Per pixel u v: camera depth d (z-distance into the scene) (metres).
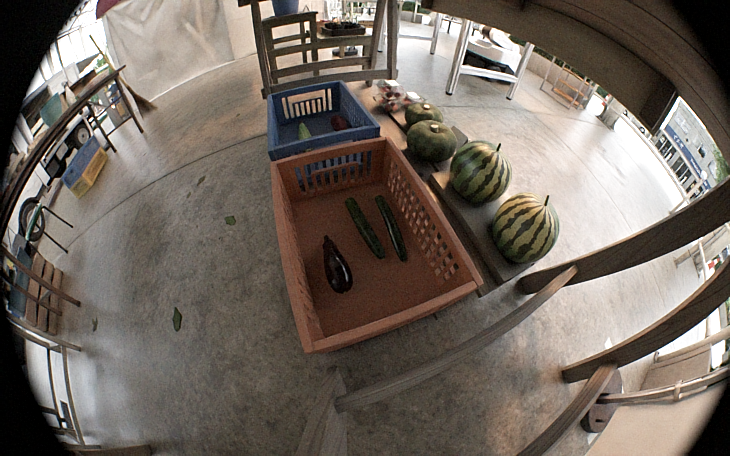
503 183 0.473
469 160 0.479
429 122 0.627
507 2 0.247
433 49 1.884
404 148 0.700
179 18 0.906
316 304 0.471
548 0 0.155
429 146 0.594
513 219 0.411
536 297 0.348
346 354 0.433
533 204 0.389
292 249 0.415
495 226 0.469
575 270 0.371
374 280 0.511
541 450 0.187
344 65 0.998
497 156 0.458
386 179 0.641
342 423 0.229
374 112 0.820
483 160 0.460
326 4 1.707
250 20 1.489
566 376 0.410
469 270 0.370
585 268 0.353
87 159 0.662
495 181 0.467
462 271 0.391
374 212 0.610
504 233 0.435
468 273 0.373
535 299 0.337
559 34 0.233
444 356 0.302
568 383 0.399
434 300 0.338
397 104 0.876
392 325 0.317
